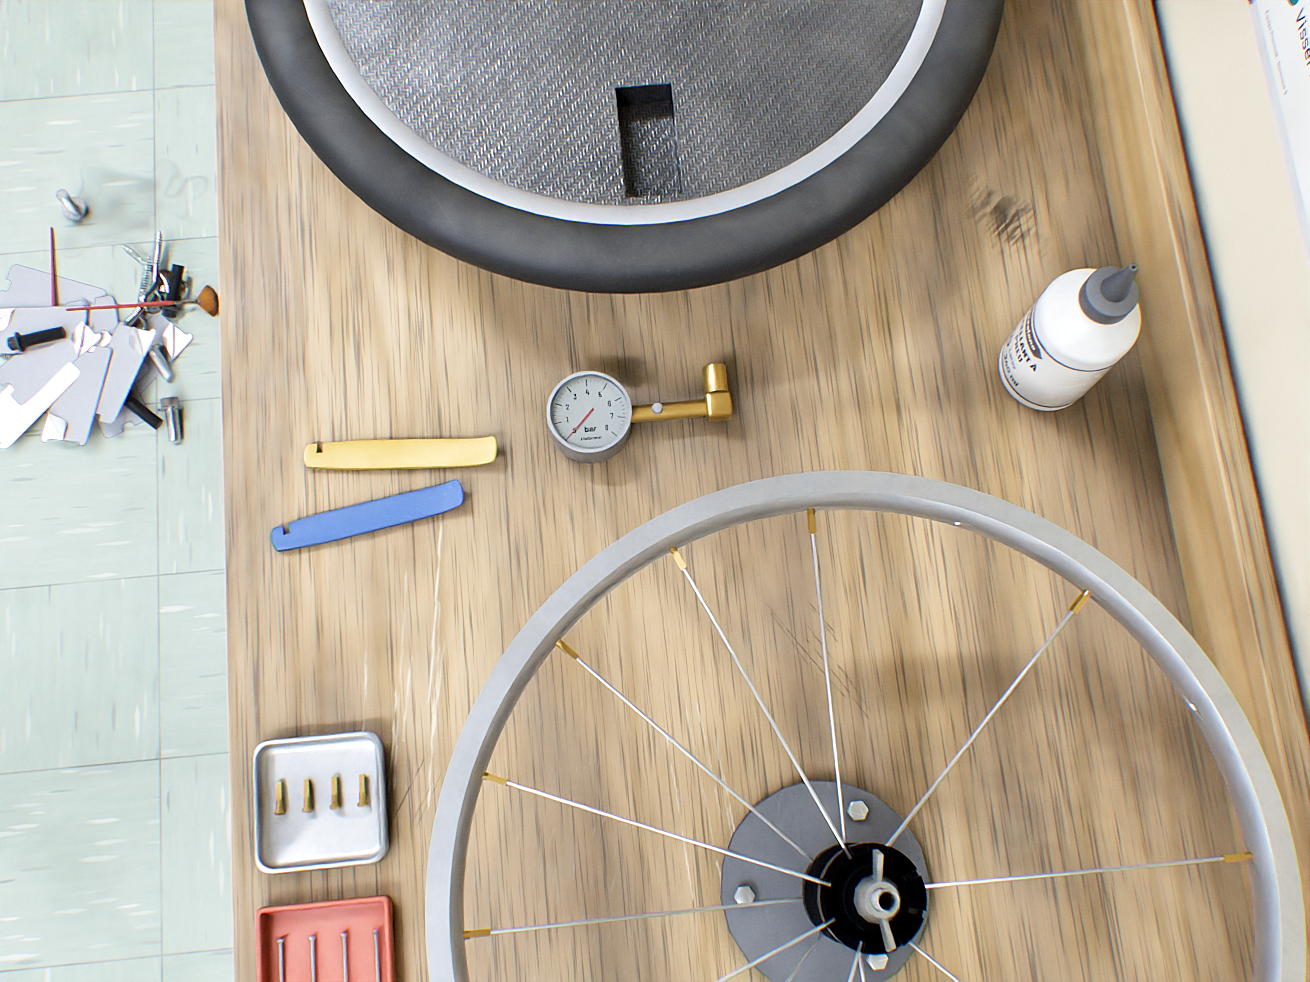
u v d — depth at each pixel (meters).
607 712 0.824
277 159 0.912
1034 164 0.917
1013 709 0.827
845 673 0.831
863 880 0.632
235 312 0.884
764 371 0.878
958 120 0.846
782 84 0.840
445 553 0.847
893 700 0.827
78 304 1.828
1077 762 0.819
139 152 1.899
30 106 1.914
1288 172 0.727
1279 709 0.749
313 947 0.783
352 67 0.840
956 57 0.838
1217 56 0.801
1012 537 0.712
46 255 1.859
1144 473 0.864
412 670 0.829
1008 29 0.942
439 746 0.817
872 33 0.850
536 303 0.888
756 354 0.881
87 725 1.704
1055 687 0.830
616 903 0.796
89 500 1.775
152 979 1.631
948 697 0.828
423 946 0.789
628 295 0.890
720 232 0.808
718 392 0.853
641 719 0.823
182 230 1.870
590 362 0.879
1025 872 0.803
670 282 0.812
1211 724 0.690
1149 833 0.809
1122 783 0.816
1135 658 0.835
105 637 1.732
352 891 0.796
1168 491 0.855
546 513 0.854
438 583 0.842
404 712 0.822
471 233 0.808
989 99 0.928
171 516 1.771
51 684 1.716
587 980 0.786
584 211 0.816
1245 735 0.683
